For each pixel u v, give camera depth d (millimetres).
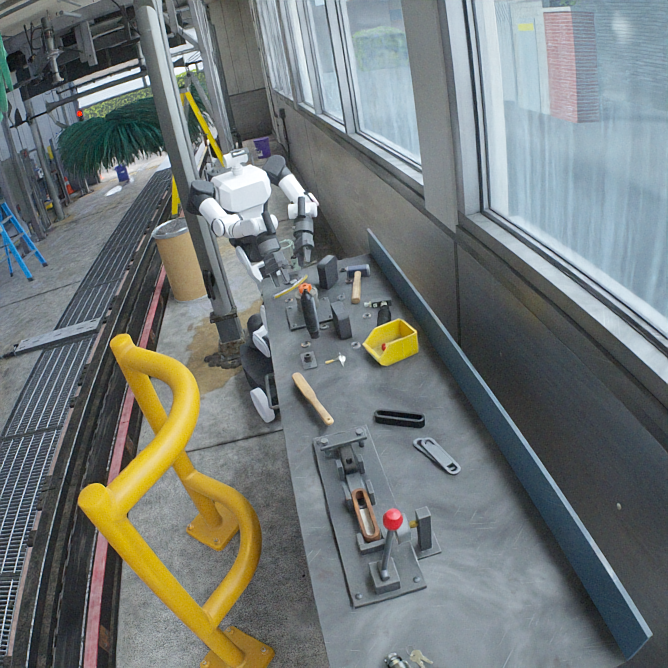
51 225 8095
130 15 5447
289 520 2106
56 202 8190
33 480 2480
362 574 902
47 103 7130
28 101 7128
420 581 867
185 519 2169
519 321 1223
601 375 886
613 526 911
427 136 1508
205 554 1983
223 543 1996
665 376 704
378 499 1064
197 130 8627
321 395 1434
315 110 3871
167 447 1136
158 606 1753
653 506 757
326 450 1191
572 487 1089
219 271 3062
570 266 1038
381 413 1309
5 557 1972
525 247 1182
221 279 3088
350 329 1638
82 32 5474
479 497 1033
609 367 845
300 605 1724
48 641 1539
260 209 2369
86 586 1809
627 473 840
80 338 3952
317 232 5080
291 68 4815
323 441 1178
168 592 1151
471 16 1111
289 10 4485
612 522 914
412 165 1961
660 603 732
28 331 4285
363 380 1463
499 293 1308
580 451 1025
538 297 1077
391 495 1068
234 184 2234
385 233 2509
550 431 1166
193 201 2207
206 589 1822
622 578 881
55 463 2553
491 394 1144
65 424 2928
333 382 1477
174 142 2568
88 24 5487
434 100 1359
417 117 1546
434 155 1497
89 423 2854
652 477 755
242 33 10133
